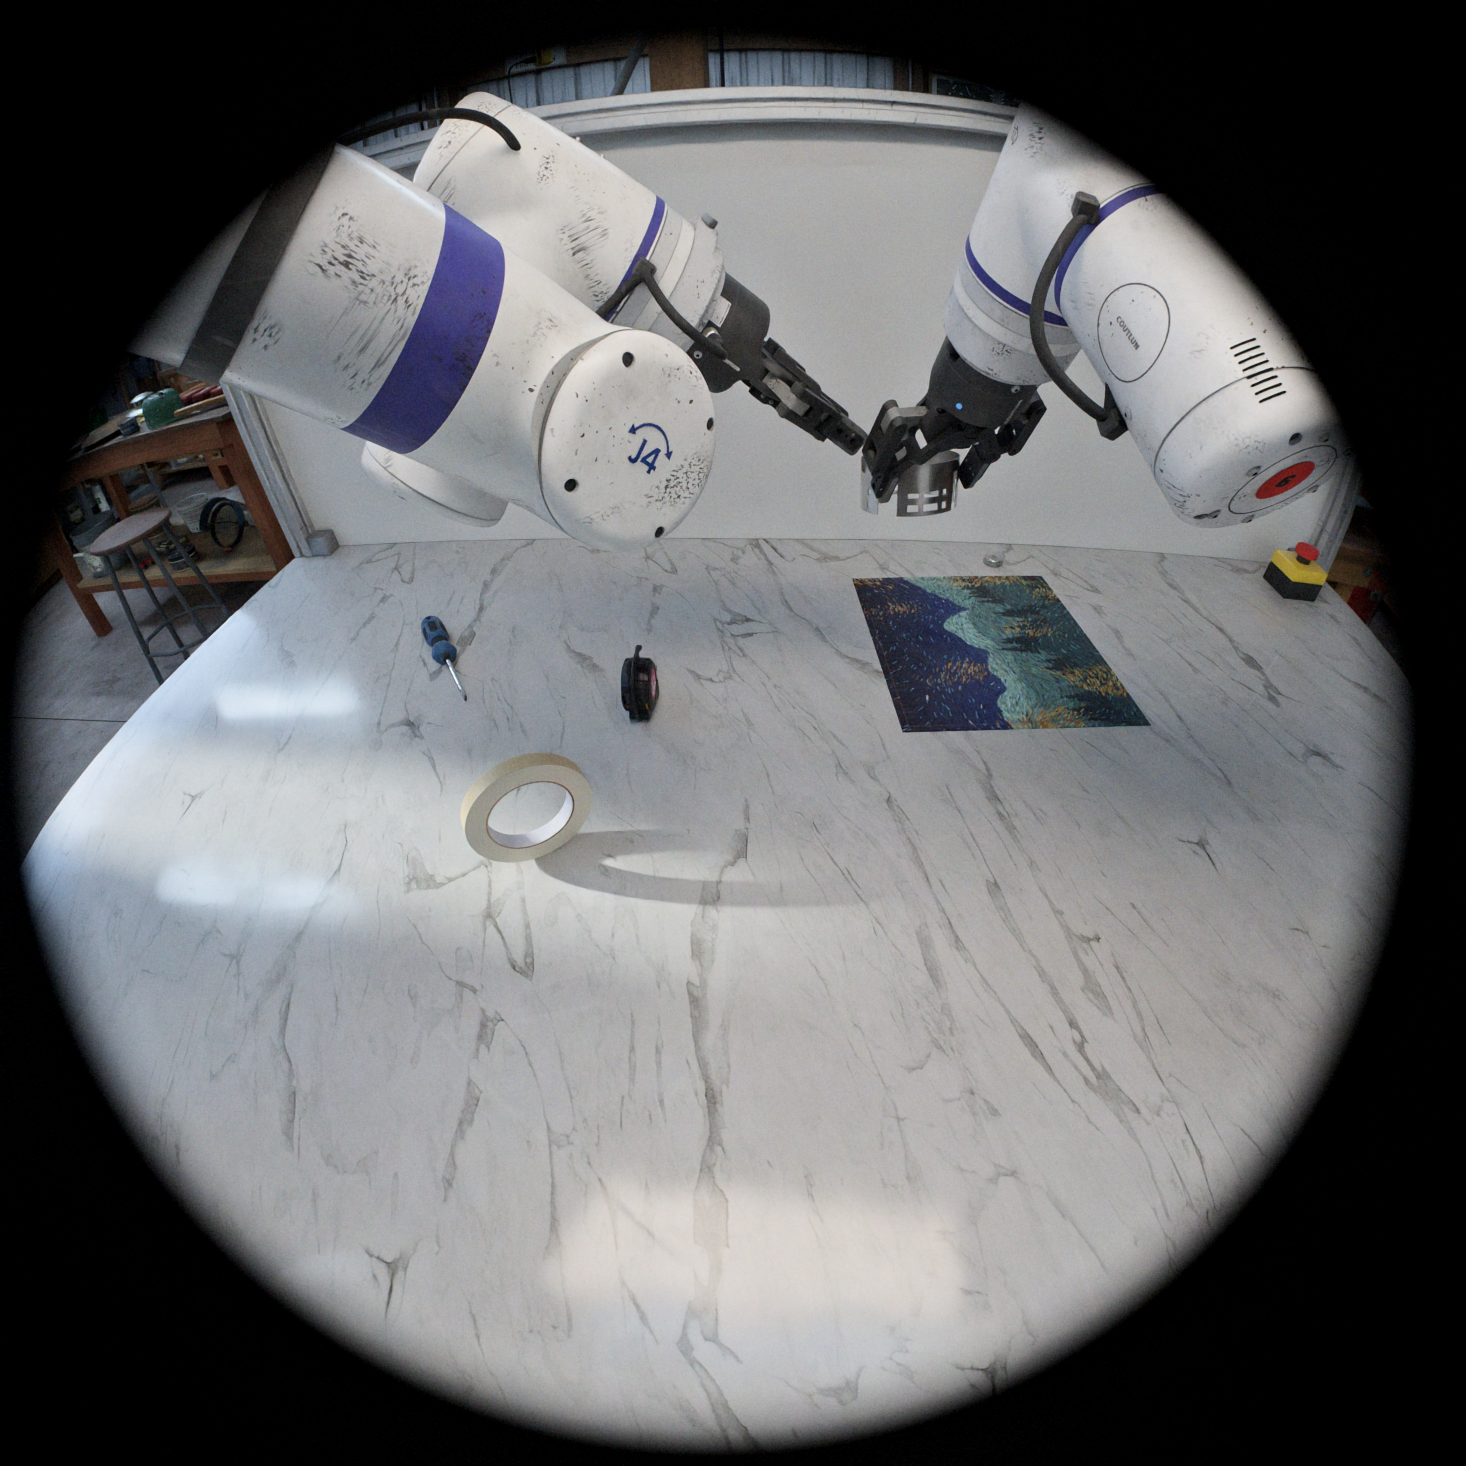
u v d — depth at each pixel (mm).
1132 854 554
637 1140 406
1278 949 470
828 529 1018
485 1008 477
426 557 1049
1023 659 772
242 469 1974
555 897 550
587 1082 435
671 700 742
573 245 335
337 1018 471
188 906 548
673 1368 309
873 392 863
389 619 906
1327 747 638
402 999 483
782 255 753
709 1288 341
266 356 179
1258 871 529
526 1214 373
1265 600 870
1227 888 519
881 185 683
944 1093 419
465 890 558
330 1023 468
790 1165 391
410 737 713
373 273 177
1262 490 233
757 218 725
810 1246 356
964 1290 330
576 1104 424
